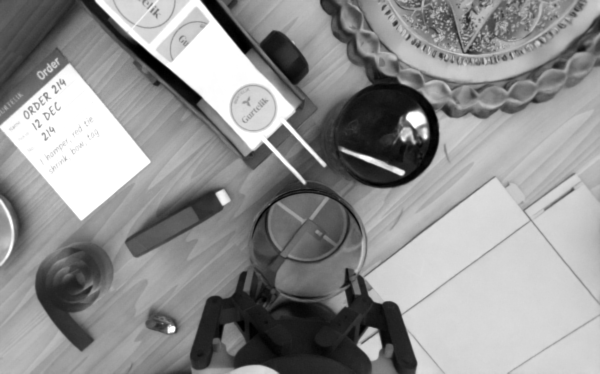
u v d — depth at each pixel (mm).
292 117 325
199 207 313
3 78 341
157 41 221
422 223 344
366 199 344
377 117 257
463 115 326
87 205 359
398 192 341
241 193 350
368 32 308
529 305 348
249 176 347
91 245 358
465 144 331
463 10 314
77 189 357
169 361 381
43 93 345
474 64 320
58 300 360
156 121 344
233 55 260
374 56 310
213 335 212
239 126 276
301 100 269
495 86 309
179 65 243
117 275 370
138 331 378
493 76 320
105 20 233
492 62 318
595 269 339
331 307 362
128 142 347
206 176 349
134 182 354
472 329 355
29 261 373
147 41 218
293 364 163
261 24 326
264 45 279
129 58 337
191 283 366
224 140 270
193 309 370
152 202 356
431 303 353
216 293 366
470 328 354
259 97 272
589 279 341
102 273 347
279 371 161
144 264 366
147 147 348
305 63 283
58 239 367
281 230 343
